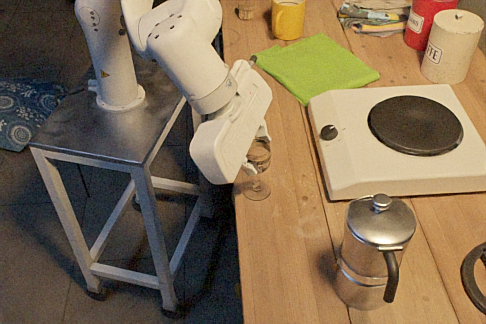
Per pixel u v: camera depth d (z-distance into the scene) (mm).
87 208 2063
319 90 1088
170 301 1622
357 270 689
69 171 2213
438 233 835
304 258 805
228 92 737
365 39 1253
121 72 1257
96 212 2047
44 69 2763
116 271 1609
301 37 1265
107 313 1732
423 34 1181
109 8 1134
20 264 1878
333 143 918
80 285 1811
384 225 642
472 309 738
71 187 2146
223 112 776
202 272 1840
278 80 1129
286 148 984
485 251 791
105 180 2171
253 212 873
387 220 647
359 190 856
